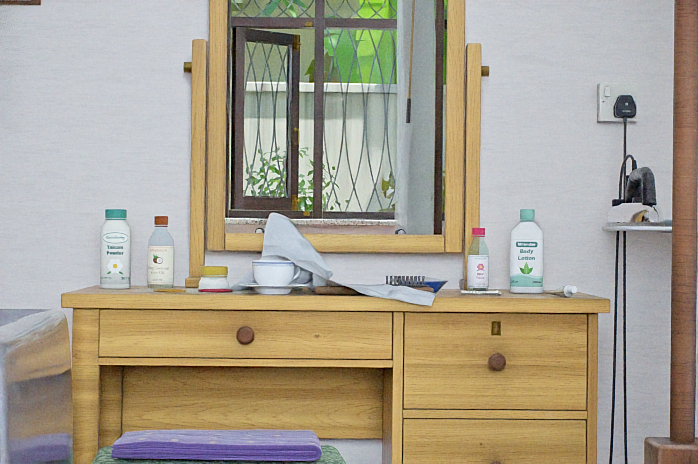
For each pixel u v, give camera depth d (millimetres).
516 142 3327
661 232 3210
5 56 3304
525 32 3328
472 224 3227
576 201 3330
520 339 2876
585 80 3331
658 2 3334
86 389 2859
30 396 1725
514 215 3327
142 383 3229
